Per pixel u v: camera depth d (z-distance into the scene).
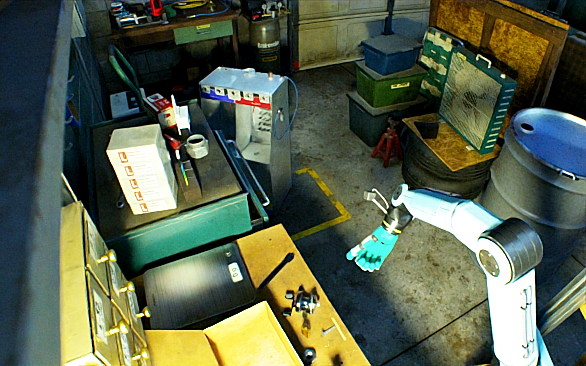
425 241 2.335
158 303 0.927
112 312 0.504
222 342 0.892
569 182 1.567
